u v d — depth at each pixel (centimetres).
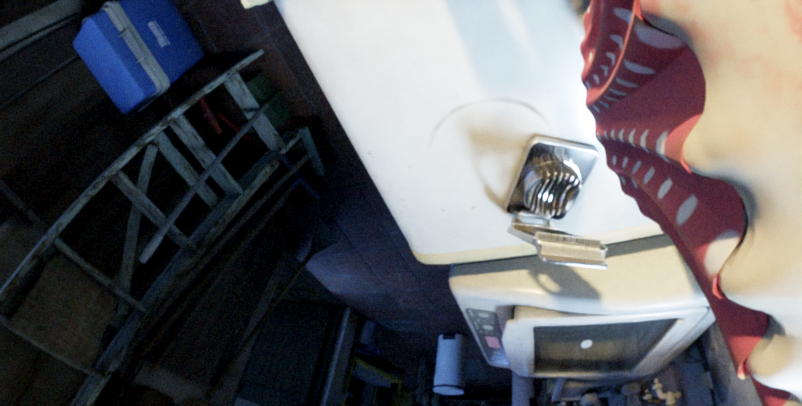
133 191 80.1
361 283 246.4
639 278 41.1
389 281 236.5
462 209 39.6
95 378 66.9
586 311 44.1
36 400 59.1
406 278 229.3
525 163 31.8
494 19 23.0
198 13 107.2
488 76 26.7
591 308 43.1
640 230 36.7
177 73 105.7
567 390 120.8
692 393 65.5
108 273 101.5
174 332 122.0
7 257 63.4
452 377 260.9
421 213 41.4
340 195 175.3
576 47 23.0
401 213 42.4
